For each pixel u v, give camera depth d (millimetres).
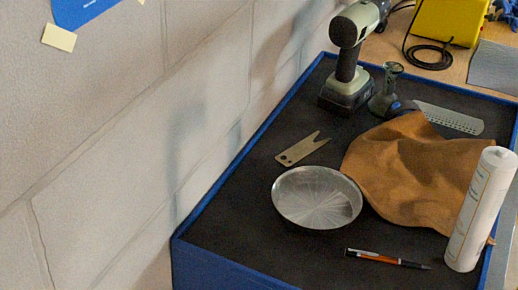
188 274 954
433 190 1045
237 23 911
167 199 875
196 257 918
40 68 539
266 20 1020
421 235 964
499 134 1190
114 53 637
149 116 749
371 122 1204
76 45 575
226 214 983
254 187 1038
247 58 994
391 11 1790
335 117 1212
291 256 918
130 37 656
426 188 1051
